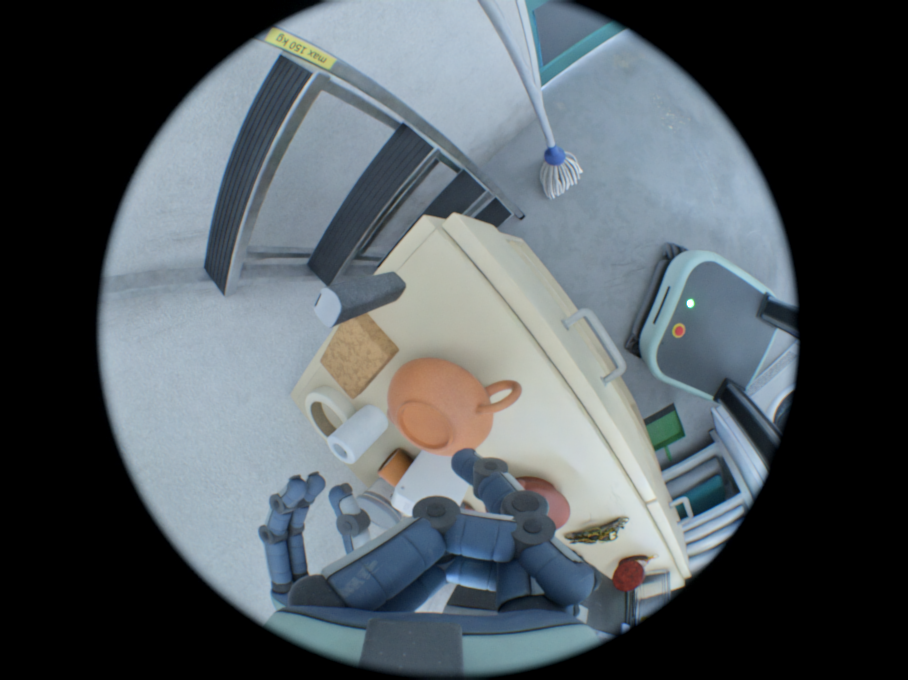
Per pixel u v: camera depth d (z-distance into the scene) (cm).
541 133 80.0
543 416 23.4
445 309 23.9
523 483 23.3
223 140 22.4
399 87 36.5
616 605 22.6
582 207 84.7
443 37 28.4
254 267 41.2
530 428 24.4
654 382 92.1
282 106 17.1
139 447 16.6
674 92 48.2
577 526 26.4
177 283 26.9
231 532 21.1
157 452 18.9
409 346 26.9
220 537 19.3
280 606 9.1
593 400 22.3
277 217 46.7
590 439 22.1
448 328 24.4
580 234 88.5
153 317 26.7
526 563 5.5
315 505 33.7
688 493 71.7
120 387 17.5
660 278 71.6
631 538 23.6
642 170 69.3
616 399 31.8
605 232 84.2
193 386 28.9
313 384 37.1
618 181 75.2
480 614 22.1
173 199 22.2
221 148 23.2
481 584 6.4
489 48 35.4
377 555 5.4
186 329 31.8
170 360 27.1
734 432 60.4
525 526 6.6
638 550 23.8
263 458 32.3
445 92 44.4
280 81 15.4
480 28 28.7
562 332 25.5
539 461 25.3
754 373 50.1
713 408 79.8
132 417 17.6
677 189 65.3
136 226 18.5
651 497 22.2
